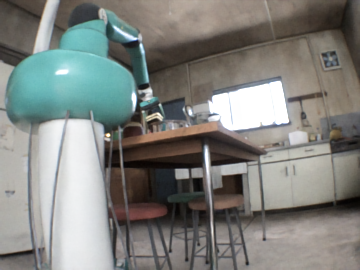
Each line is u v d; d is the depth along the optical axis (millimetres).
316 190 2341
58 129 439
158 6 2536
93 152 477
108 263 446
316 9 2528
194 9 2646
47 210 410
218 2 2525
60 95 402
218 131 628
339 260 906
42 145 439
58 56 401
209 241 630
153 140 698
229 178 3422
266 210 2626
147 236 2106
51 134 437
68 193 419
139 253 1569
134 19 2734
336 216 1790
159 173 4120
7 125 1357
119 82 495
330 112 2865
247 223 2291
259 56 3453
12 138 1386
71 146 442
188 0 2470
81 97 426
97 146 454
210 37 3313
